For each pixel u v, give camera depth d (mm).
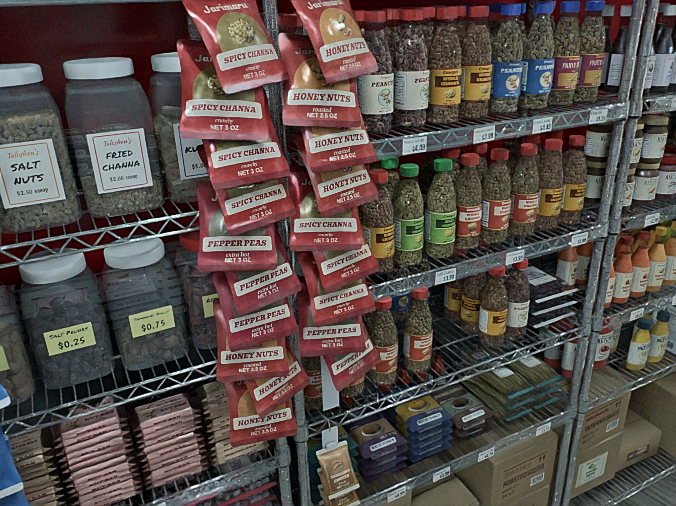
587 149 1587
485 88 1205
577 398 1774
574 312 1678
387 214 1206
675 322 1944
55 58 1121
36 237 1220
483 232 1393
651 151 1538
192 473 1206
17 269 1225
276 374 1047
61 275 970
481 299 1534
